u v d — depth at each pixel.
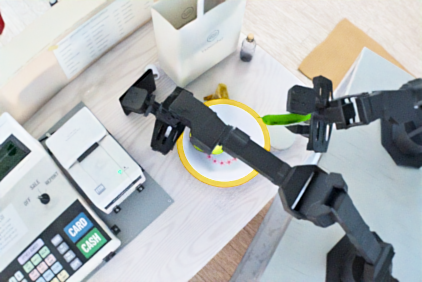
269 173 0.653
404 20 2.262
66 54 0.864
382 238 0.891
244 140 0.665
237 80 0.970
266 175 0.656
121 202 0.842
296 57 2.091
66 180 0.805
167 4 0.787
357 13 2.252
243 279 1.500
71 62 0.903
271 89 0.963
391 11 2.285
